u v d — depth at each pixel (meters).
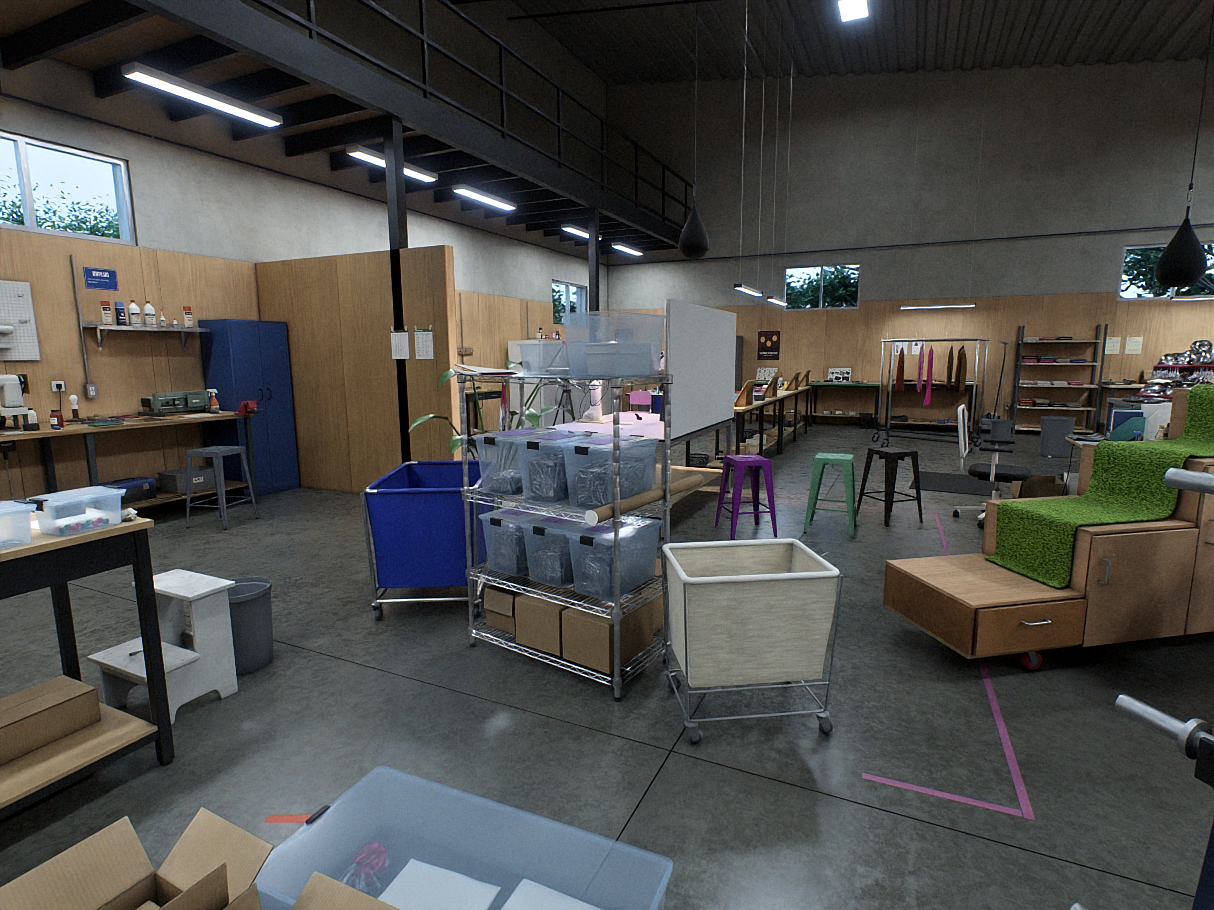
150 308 5.728
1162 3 8.527
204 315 6.342
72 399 5.277
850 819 1.977
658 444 4.863
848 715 2.543
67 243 5.288
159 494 5.713
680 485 2.996
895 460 5.270
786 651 2.359
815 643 2.362
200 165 6.230
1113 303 10.660
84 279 5.411
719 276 13.440
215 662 2.645
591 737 2.404
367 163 7.337
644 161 13.785
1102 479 3.286
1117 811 2.006
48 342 5.212
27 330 5.066
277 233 7.019
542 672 2.895
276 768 2.232
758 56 11.663
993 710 2.573
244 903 1.167
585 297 13.705
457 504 3.359
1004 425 9.789
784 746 2.344
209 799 2.077
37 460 5.194
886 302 12.132
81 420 5.307
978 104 11.081
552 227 11.174
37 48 4.635
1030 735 2.405
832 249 12.419
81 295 5.399
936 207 11.570
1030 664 2.879
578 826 1.952
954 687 2.751
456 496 3.351
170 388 6.093
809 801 2.057
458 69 9.536
